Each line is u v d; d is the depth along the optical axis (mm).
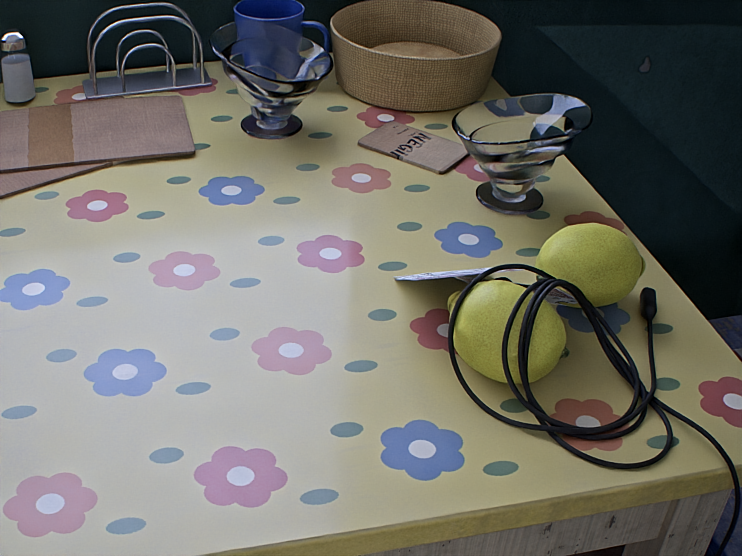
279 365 832
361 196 1030
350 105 1186
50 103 1186
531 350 777
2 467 743
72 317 875
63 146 1087
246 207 1011
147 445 762
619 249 848
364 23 1265
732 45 1451
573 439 774
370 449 763
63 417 783
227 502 722
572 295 814
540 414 772
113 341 852
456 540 805
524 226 996
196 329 865
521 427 778
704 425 788
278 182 1048
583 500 736
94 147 1085
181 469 744
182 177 1054
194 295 901
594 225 865
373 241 969
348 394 807
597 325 816
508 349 778
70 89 1215
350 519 712
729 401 810
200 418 784
